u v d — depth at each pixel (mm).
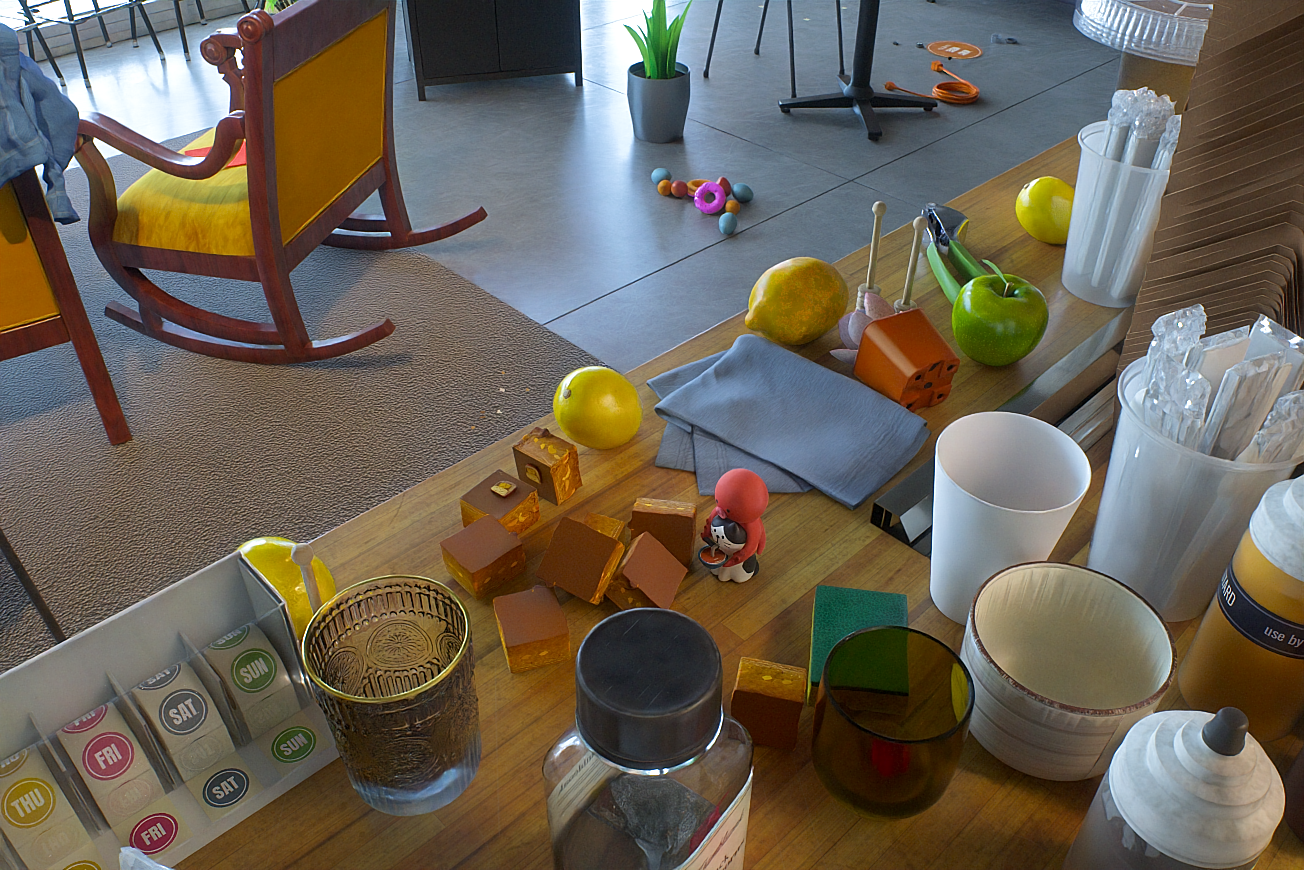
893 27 5160
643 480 793
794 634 674
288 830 562
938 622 682
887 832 563
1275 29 603
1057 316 980
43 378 2744
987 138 4056
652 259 3274
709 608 691
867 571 718
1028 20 5288
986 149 3971
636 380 895
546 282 3161
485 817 570
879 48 4900
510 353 2838
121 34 5017
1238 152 656
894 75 4608
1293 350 604
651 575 670
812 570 719
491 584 695
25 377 2748
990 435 663
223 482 2415
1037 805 575
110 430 2500
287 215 2601
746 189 3560
